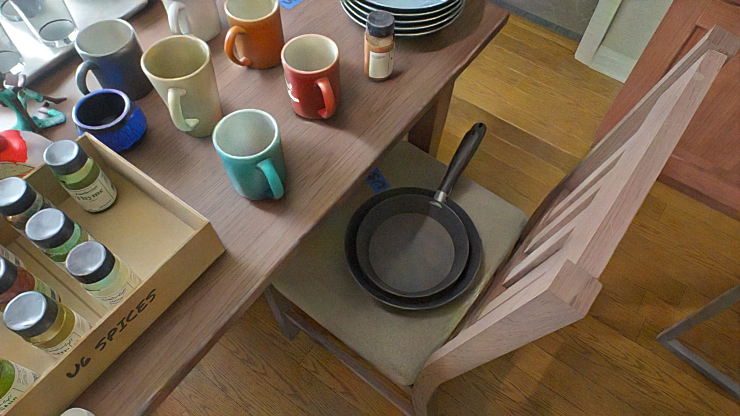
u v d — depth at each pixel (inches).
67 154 22.64
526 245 30.86
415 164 42.41
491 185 63.49
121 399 21.20
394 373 33.59
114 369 21.86
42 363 21.71
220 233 25.56
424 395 34.06
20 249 24.62
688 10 46.33
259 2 31.03
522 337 18.56
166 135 28.94
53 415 20.45
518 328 18.27
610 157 26.39
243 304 23.76
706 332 53.69
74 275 19.46
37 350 22.00
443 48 33.35
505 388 50.22
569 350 52.39
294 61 28.97
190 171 27.60
